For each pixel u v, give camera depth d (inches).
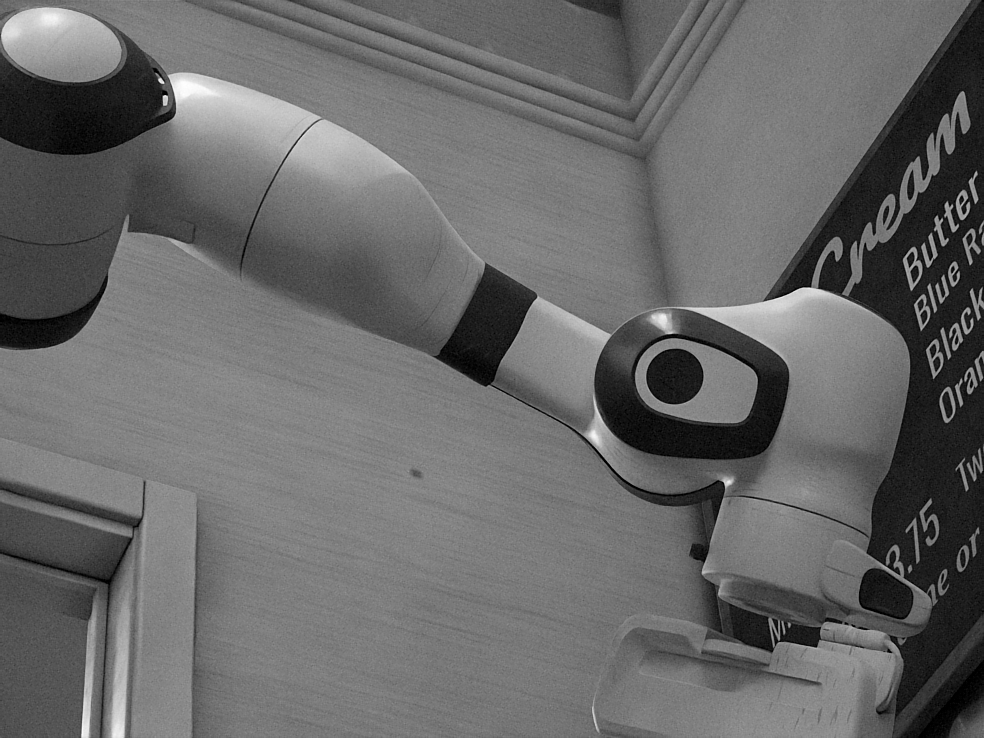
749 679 62.71
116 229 64.32
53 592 106.69
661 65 138.60
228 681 102.23
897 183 109.85
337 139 64.93
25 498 103.94
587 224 133.67
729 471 63.50
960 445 99.51
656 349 62.99
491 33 141.96
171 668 100.42
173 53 128.38
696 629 63.97
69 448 107.09
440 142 133.00
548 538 116.02
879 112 117.01
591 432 67.77
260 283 65.24
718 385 62.63
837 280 112.30
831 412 62.80
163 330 114.40
